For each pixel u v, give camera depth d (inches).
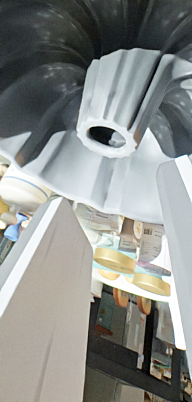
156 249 15.99
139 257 16.05
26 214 27.01
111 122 5.58
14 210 14.46
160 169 2.12
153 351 102.11
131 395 82.40
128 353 51.97
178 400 46.87
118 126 5.60
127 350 52.29
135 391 84.96
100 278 25.65
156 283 14.72
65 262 2.01
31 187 14.32
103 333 83.66
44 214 2.20
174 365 50.17
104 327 85.31
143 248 16.31
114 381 80.53
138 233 14.41
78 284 2.06
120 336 88.69
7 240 61.85
